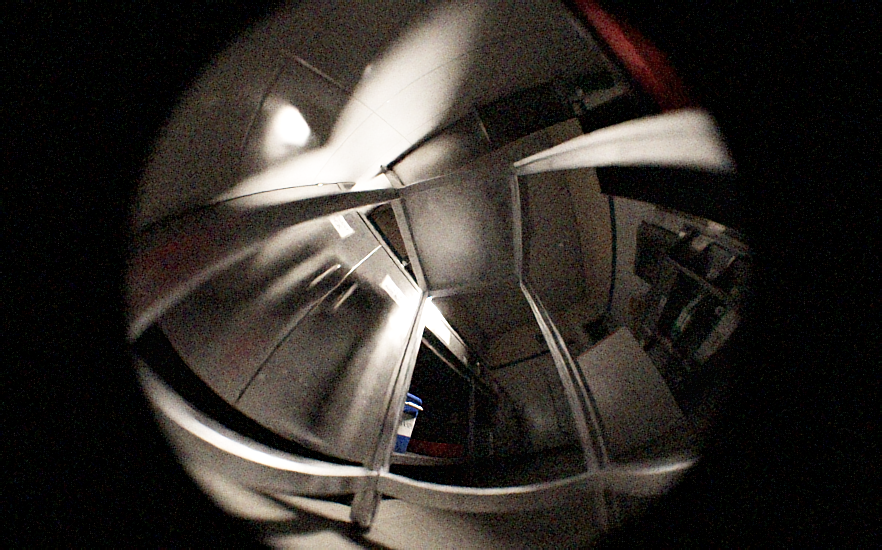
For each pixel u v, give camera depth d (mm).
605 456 80
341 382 294
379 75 180
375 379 379
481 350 3104
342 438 212
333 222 478
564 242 2411
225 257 67
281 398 165
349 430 236
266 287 229
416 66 192
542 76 321
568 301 3069
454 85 318
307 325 288
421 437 938
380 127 390
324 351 297
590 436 123
